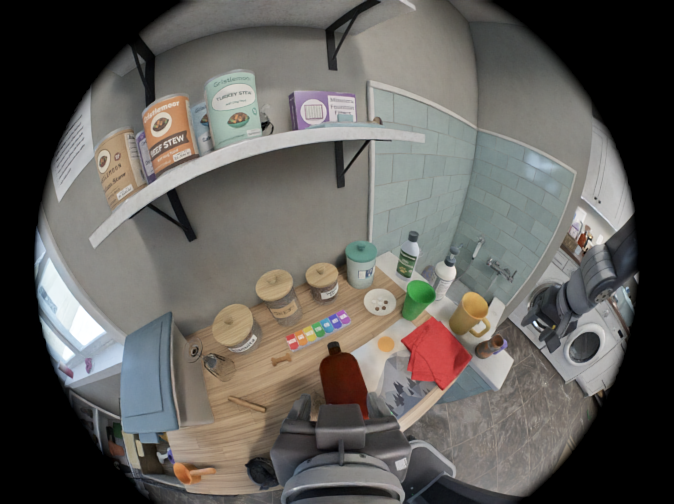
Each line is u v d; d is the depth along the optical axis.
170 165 0.124
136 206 0.095
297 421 0.101
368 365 0.375
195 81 0.126
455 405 0.762
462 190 0.889
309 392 0.332
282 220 0.436
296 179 0.392
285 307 0.415
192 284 0.372
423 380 0.321
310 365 0.386
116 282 0.199
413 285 0.446
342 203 0.507
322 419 0.083
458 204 0.953
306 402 0.151
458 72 0.340
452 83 0.379
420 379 0.325
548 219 0.452
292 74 0.221
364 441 0.069
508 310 0.878
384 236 0.690
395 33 0.183
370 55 0.238
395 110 0.381
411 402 0.287
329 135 0.183
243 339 0.364
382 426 0.091
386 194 0.566
